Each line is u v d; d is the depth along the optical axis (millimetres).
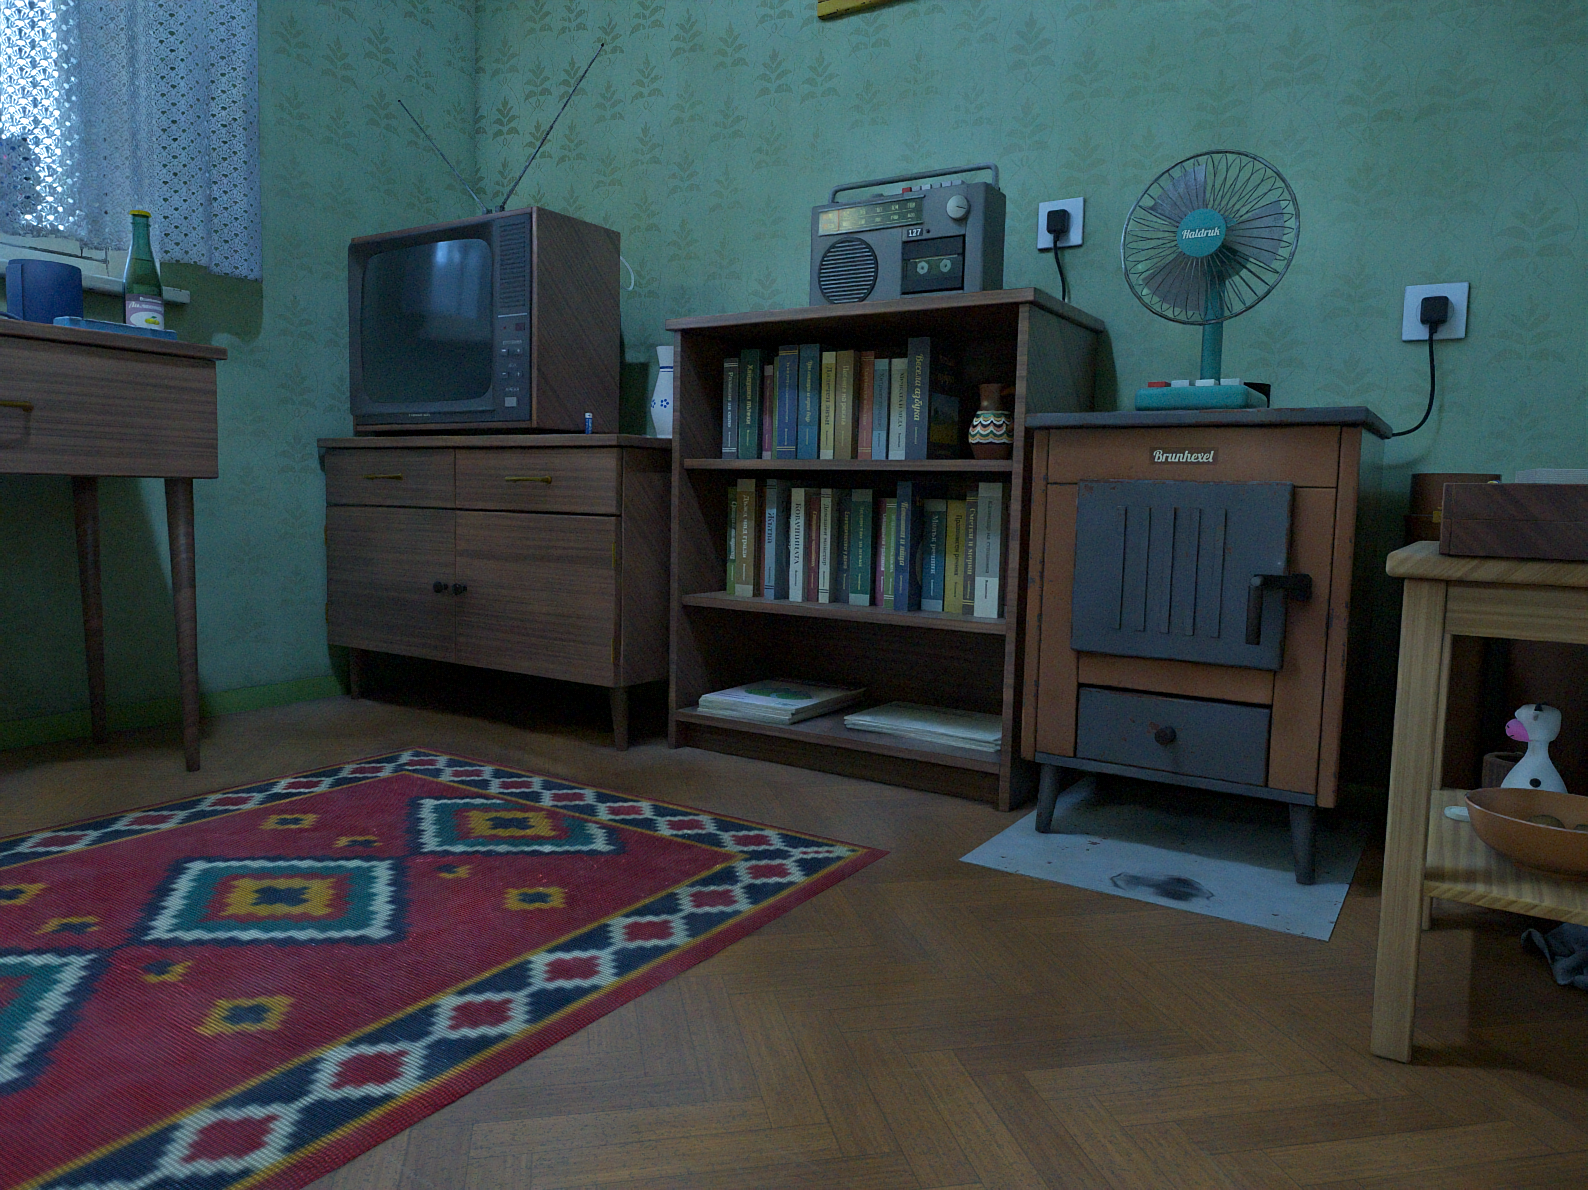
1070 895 1366
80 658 2080
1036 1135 848
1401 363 1690
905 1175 794
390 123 2571
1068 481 1542
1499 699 1646
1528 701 1512
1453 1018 1060
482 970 1104
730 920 1248
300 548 2450
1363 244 1709
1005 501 1794
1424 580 938
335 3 2432
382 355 2310
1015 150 2007
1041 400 1719
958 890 1374
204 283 2230
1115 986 1112
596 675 2024
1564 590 890
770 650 2346
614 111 2525
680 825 1599
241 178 2161
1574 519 859
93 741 2029
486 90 2750
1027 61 1984
